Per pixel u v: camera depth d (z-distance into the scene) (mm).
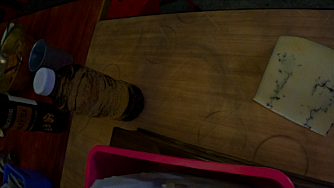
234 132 294
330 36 248
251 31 306
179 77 356
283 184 126
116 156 234
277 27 287
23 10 2728
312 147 239
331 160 225
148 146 285
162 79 372
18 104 417
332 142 228
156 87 376
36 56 531
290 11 280
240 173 141
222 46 326
